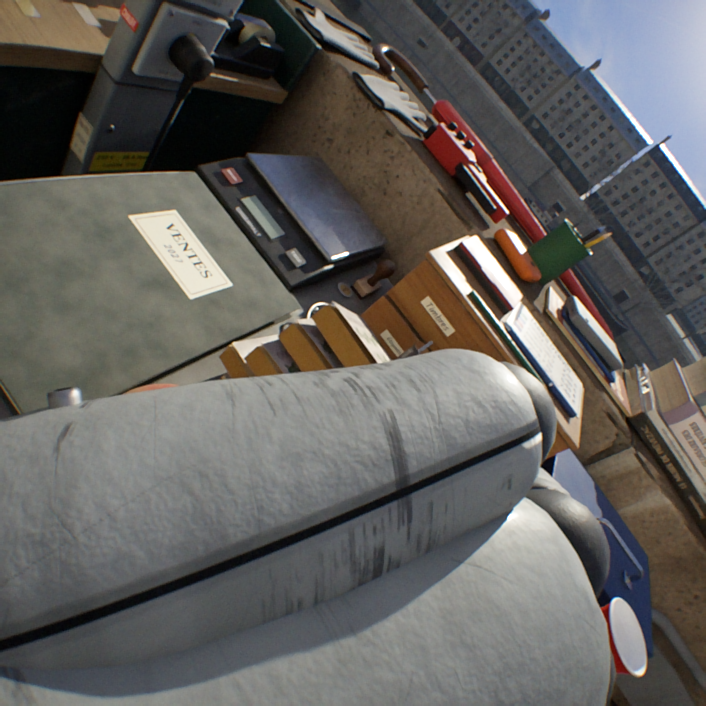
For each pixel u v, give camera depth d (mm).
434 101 893
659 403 730
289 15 615
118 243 353
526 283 697
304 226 523
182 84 424
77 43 383
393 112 709
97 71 412
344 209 617
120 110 442
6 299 266
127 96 432
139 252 363
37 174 488
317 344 330
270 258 486
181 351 343
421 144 717
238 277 432
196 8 385
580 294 902
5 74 351
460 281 477
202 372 371
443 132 700
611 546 546
